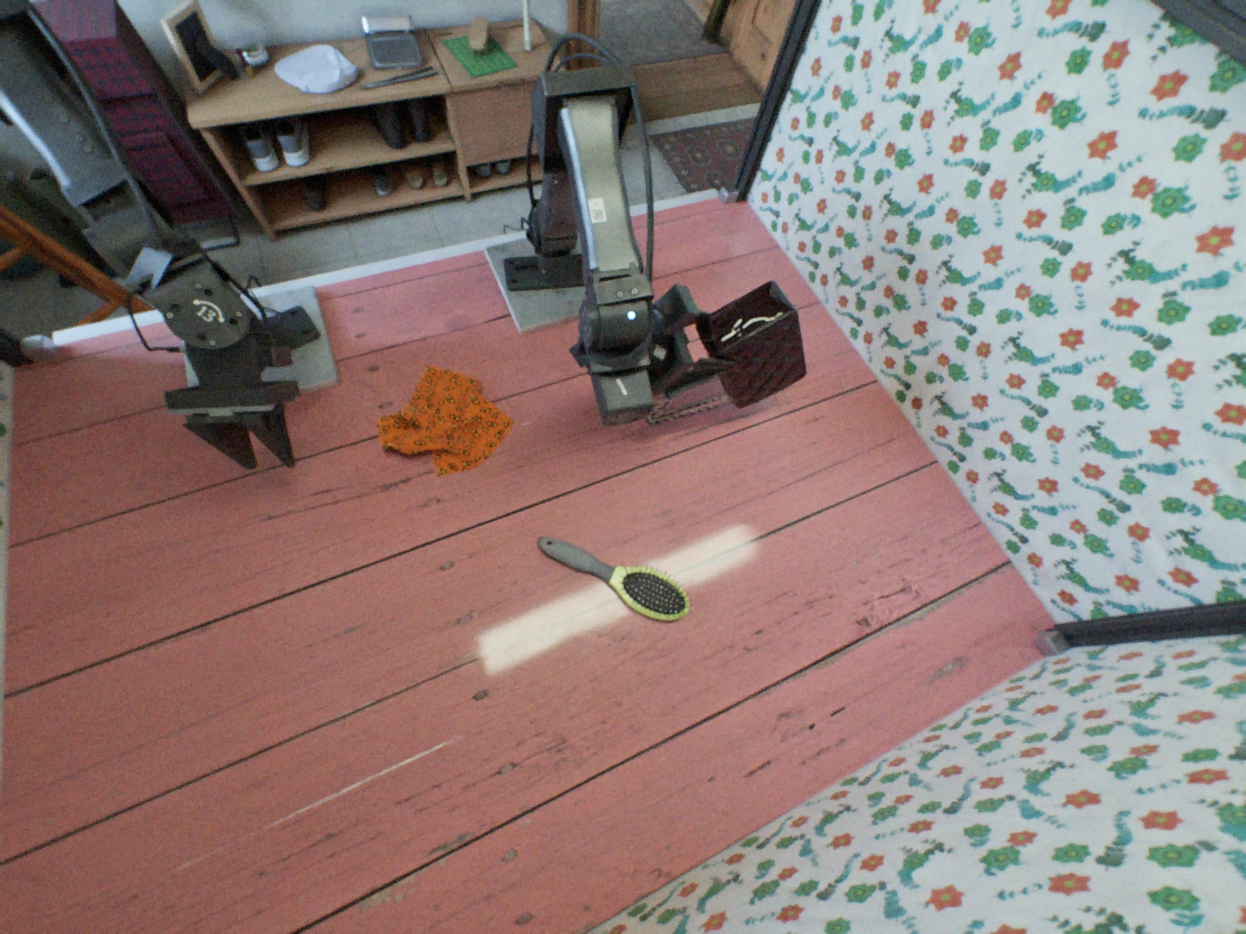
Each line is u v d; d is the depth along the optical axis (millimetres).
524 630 687
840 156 848
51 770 574
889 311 860
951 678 716
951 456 841
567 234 788
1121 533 646
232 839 564
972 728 620
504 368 862
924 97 693
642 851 596
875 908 392
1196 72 465
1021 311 669
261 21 1620
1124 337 577
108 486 714
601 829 601
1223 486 541
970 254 705
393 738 619
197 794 578
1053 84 562
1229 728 409
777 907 449
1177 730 437
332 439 777
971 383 766
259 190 1902
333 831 576
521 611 697
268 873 555
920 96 697
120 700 608
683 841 604
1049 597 764
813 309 990
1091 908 307
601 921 565
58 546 674
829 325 977
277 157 1762
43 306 1700
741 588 741
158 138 1517
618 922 550
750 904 472
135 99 1431
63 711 598
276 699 625
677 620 713
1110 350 594
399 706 634
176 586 668
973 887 367
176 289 429
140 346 812
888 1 695
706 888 536
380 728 622
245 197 1741
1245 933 255
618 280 492
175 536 694
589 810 608
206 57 1501
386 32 1749
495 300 922
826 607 742
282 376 795
